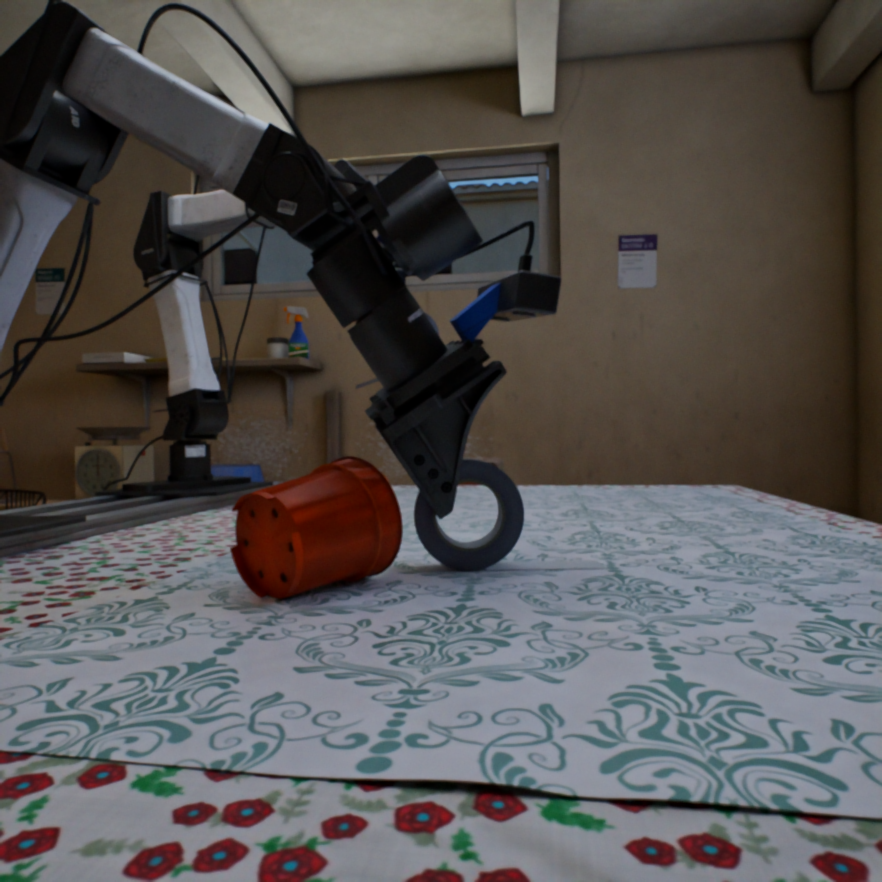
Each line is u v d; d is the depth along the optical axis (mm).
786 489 2535
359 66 2660
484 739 219
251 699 261
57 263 2992
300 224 451
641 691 259
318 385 2812
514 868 159
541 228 2750
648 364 2608
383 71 2699
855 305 2492
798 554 548
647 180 2603
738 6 2316
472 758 206
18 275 566
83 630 358
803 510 850
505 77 2683
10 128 505
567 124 2648
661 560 530
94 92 506
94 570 526
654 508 886
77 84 505
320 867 161
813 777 197
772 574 474
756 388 2548
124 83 502
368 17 2349
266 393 2847
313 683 277
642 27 2429
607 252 2628
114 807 188
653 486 1247
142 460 2635
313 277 466
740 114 2549
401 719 239
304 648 323
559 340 2659
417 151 2740
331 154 2796
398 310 464
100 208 2958
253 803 189
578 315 2647
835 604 391
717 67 2560
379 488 449
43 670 297
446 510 495
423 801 189
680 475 2593
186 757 215
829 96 2501
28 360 606
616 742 219
